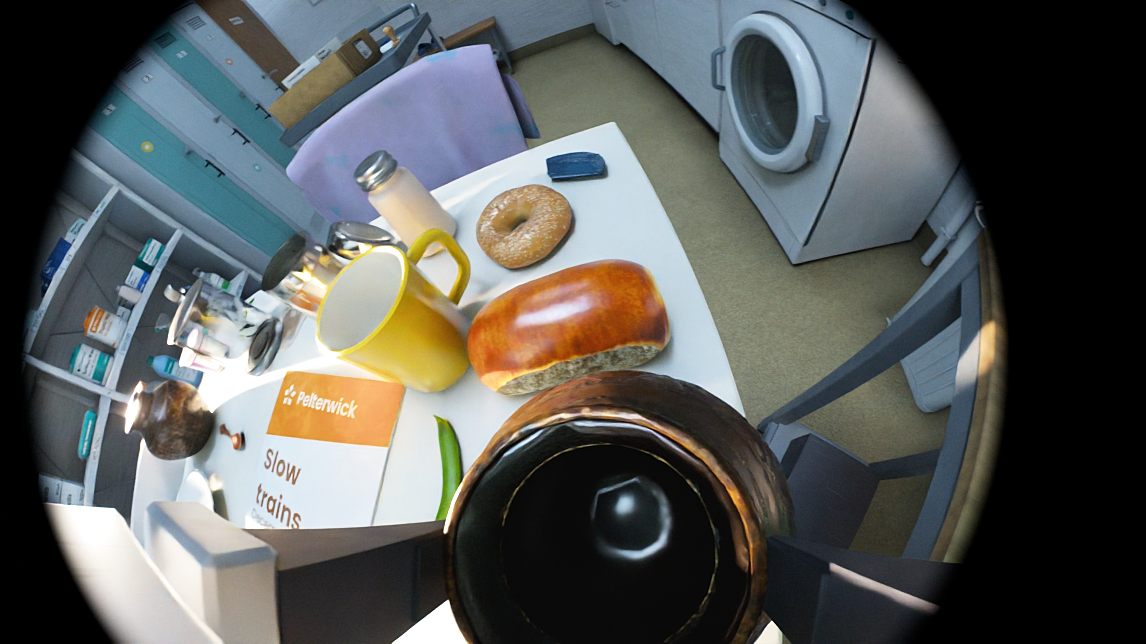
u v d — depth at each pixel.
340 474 0.259
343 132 0.513
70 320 0.690
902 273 0.660
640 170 0.262
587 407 0.073
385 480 0.243
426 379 0.226
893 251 0.691
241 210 1.223
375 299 0.240
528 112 0.539
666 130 1.250
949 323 0.160
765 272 0.871
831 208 0.602
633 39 1.365
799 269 0.826
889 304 0.663
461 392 0.246
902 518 0.479
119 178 0.707
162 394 0.332
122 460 0.849
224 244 1.210
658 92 1.382
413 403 0.260
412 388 0.239
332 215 0.703
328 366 0.325
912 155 0.390
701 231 1.008
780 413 0.587
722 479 0.056
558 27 1.936
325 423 0.289
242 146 1.215
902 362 0.594
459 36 1.816
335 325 0.213
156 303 1.119
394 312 0.172
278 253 0.294
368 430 0.264
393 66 0.595
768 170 0.774
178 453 0.341
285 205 1.486
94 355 0.657
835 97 0.385
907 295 0.638
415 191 0.263
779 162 0.648
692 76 0.983
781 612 0.051
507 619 0.071
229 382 0.428
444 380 0.237
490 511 0.083
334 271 0.295
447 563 0.072
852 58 0.282
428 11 1.738
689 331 0.196
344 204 0.659
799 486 0.474
